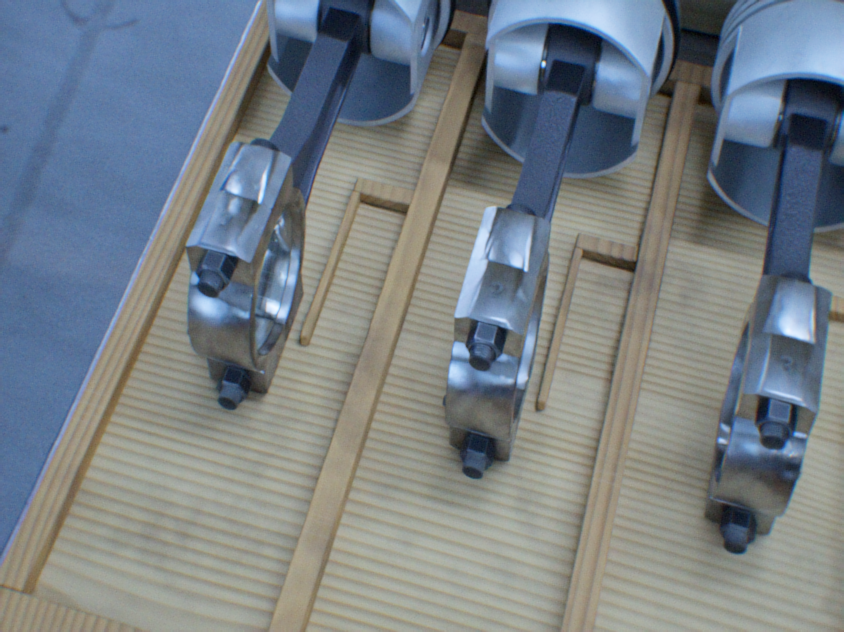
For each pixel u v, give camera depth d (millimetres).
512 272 497
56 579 523
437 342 583
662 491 546
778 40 567
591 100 651
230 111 641
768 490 493
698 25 702
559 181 588
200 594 520
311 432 559
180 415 562
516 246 503
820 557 531
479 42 667
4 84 1868
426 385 572
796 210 552
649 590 523
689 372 576
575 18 566
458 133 635
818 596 522
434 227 617
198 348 537
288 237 568
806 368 476
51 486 533
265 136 646
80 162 1795
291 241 569
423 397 568
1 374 1616
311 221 619
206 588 521
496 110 631
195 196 613
